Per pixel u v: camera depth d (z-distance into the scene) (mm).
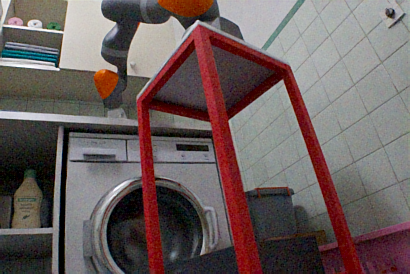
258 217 1342
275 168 1737
